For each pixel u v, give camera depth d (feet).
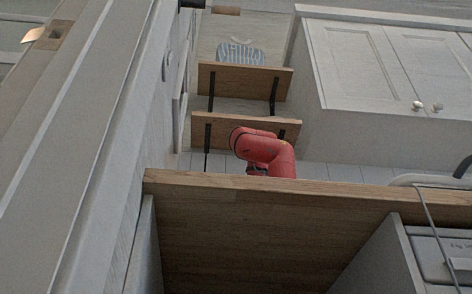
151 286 2.690
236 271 3.307
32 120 1.379
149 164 2.563
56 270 1.057
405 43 5.757
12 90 1.546
